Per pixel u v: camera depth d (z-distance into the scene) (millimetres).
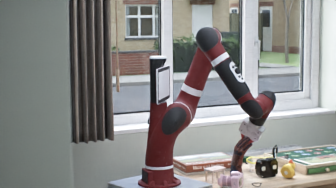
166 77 3135
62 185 597
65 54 587
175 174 3323
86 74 3322
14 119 571
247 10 4273
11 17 561
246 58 4306
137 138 3789
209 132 4015
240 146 3308
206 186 3093
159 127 3047
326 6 4494
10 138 571
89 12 3331
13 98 569
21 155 577
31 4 568
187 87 3212
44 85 580
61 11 581
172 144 3071
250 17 4289
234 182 3121
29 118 577
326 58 4525
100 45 3350
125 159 3766
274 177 3371
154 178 3077
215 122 4035
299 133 4345
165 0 3987
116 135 3725
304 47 4555
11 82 566
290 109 4518
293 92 4550
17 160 576
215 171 3270
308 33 4549
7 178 573
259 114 3013
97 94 3413
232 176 3163
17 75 568
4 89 564
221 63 2995
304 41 4550
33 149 581
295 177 3368
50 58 581
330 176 3385
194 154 3980
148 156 3088
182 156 3636
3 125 567
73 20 3269
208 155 3657
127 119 3945
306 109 4514
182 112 3060
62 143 593
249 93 3003
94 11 3366
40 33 574
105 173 3716
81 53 3333
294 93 4543
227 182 3149
